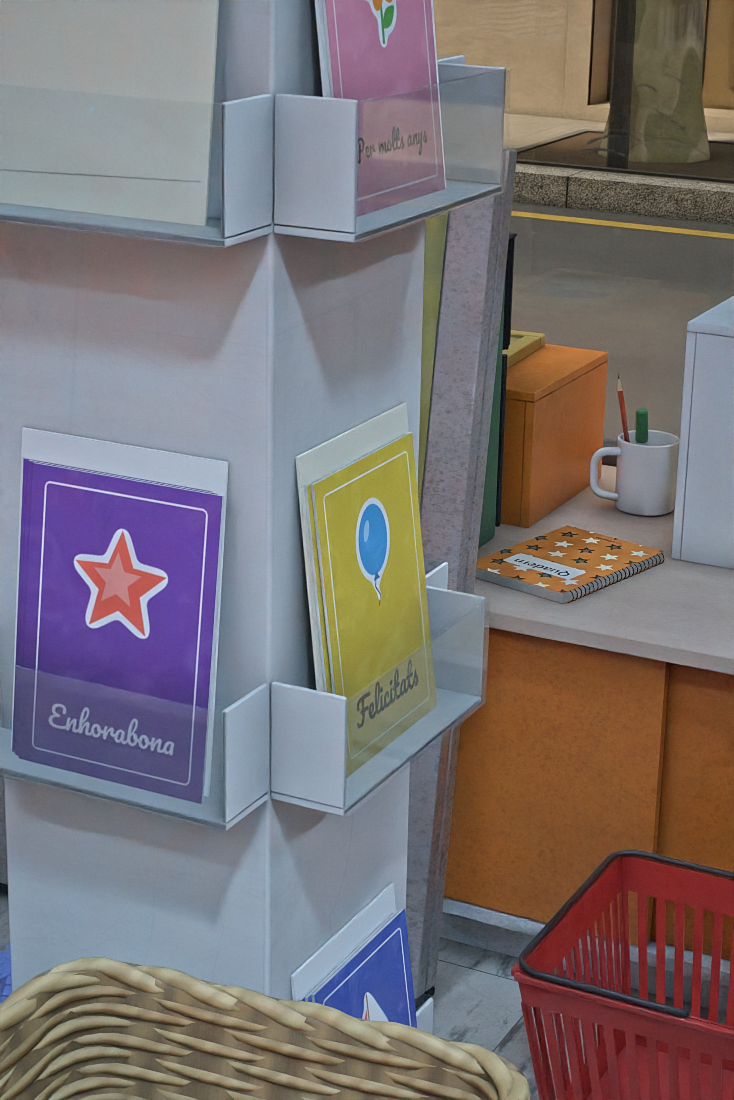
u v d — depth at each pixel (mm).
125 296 978
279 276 946
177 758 1008
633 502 2800
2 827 2743
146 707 1011
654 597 2511
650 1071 2157
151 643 1004
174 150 925
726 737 2408
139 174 935
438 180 1026
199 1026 749
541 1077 2230
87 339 995
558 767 2496
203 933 1064
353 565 1033
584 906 2336
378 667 1061
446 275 2361
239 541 988
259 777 1008
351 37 941
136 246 968
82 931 1101
